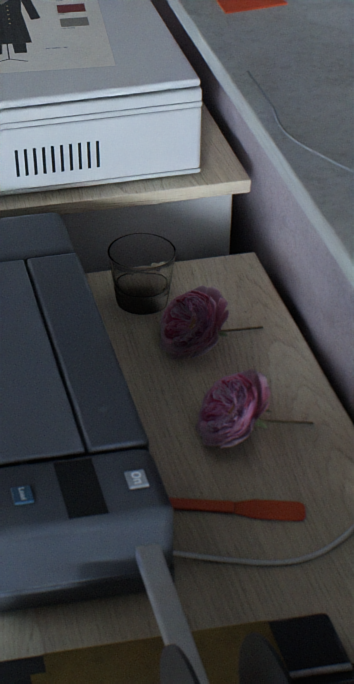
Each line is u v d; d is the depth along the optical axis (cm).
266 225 182.2
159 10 221.5
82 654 120.3
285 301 179.7
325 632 125.2
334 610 133.1
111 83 170.0
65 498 129.5
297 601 134.3
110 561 130.8
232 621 132.7
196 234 184.9
